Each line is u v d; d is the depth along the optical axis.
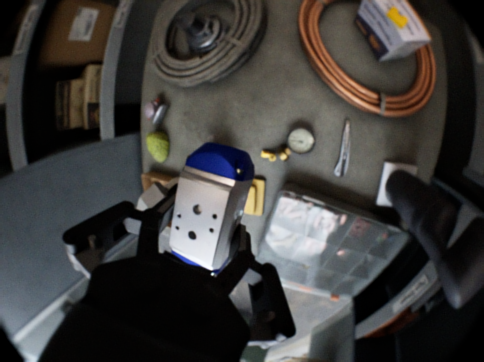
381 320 0.216
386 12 0.076
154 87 0.453
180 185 0.126
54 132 0.372
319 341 0.792
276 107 0.346
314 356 0.682
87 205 0.393
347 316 0.698
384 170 0.276
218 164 0.121
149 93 0.469
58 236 0.274
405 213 0.187
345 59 0.239
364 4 0.104
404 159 0.251
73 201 0.336
